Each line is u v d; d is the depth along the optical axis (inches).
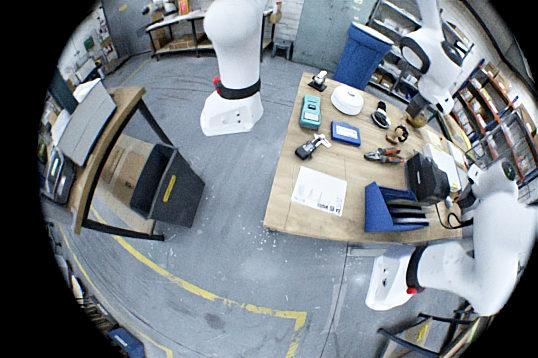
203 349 18.88
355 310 34.37
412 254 10.57
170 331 18.80
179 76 70.26
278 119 63.95
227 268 36.78
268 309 32.57
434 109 102.74
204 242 38.85
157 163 29.18
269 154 55.97
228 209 45.06
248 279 36.42
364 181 18.41
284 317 31.83
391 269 11.70
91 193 10.47
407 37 8.91
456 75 6.83
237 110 16.53
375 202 15.05
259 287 35.78
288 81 77.64
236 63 11.56
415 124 24.81
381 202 14.00
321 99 23.95
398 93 90.33
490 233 3.12
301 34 71.49
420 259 9.23
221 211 44.33
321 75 23.32
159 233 35.89
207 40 80.57
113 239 27.32
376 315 33.01
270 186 50.81
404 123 26.32
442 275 5.99
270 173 52.82
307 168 17.89
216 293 32.10
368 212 15.87
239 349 22.57
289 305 34.15
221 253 38.54
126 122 18.11
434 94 10.72
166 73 71.08
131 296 19.67
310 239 45.04
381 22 52.71
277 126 62.19
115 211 26.83
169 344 14.74
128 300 17.88
